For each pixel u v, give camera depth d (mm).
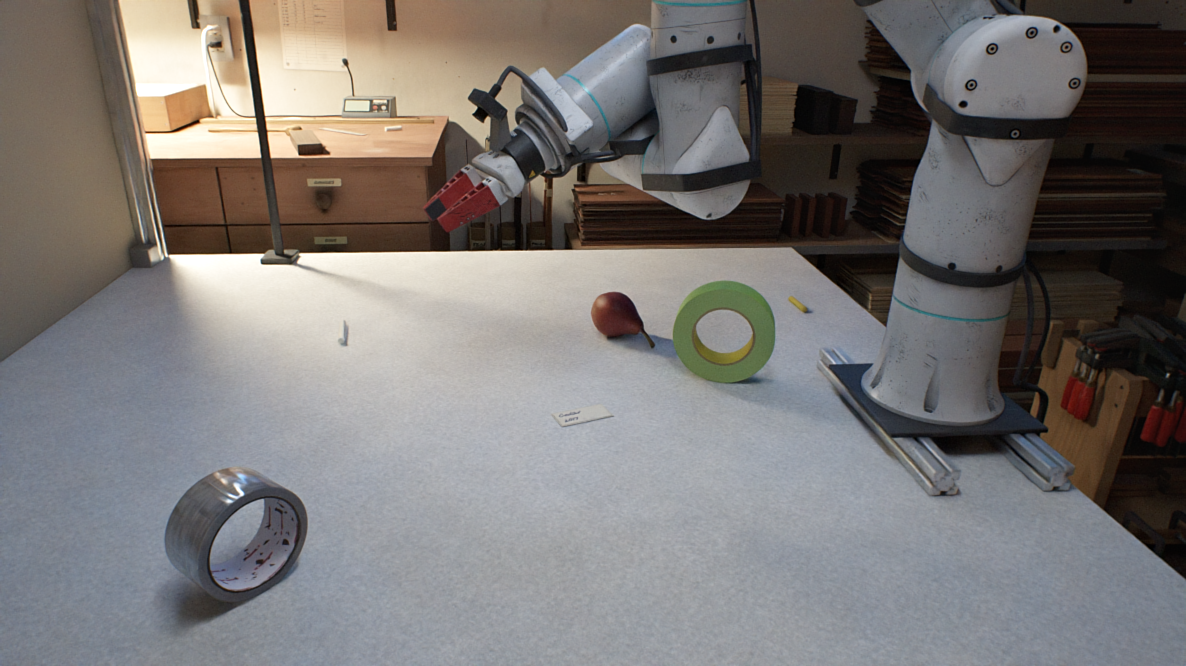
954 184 815
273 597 671
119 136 1427
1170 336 1762
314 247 1706
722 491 826
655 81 893
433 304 1325
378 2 2111
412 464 866
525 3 2146
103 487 818
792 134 2124
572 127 897
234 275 1451
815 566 717
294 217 1677
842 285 2476
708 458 886
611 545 741
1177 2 2310
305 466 860
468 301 1341
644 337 1205
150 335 1188
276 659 608
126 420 949
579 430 940
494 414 974
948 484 817
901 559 728
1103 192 2233
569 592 681
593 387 1046
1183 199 2561
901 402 910
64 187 1263
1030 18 734
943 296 856
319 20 2111
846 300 1369
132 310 1282
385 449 895
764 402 1013
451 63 2189
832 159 2396
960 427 884
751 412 987
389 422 952
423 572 703
